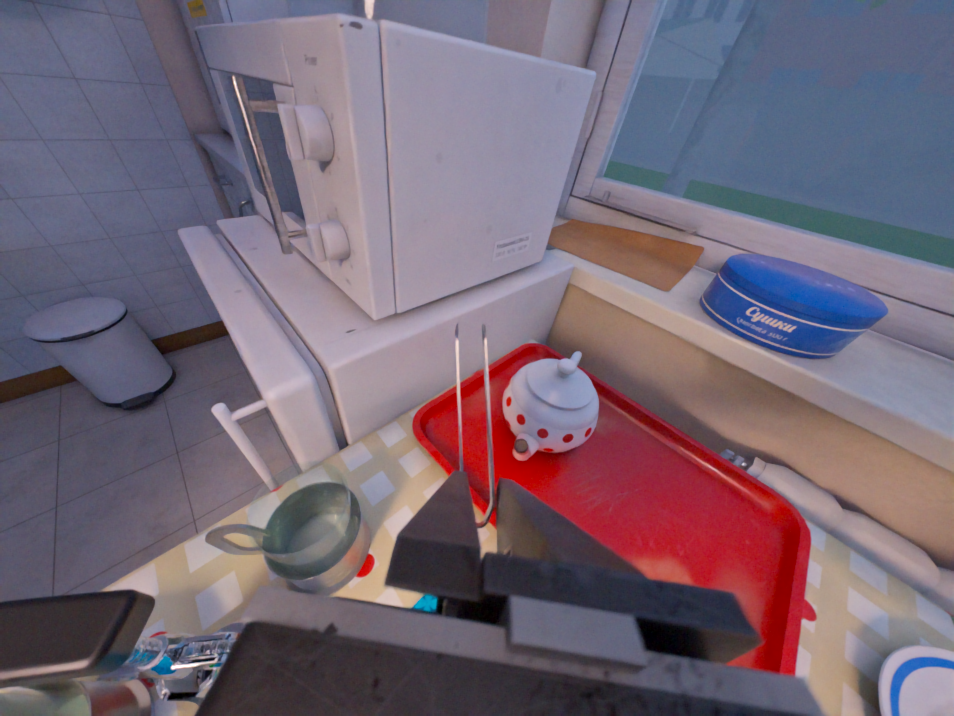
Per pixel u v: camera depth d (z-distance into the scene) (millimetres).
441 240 352
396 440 379
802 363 418
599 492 352
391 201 287
